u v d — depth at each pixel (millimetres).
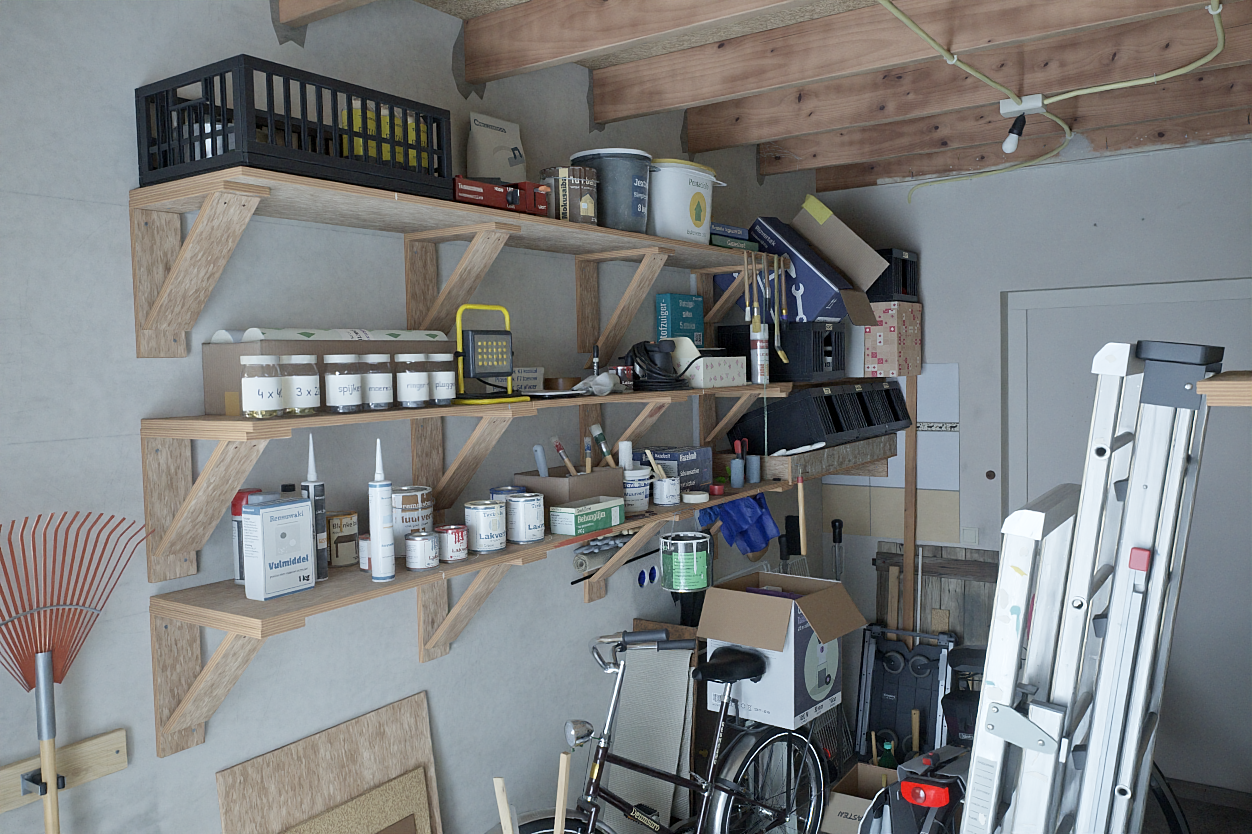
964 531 4488
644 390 3046
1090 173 4115
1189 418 1520
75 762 1885
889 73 3322
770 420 3871
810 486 4766
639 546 3207
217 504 1979
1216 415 4046
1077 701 1802
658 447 3443
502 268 2909
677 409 3737
